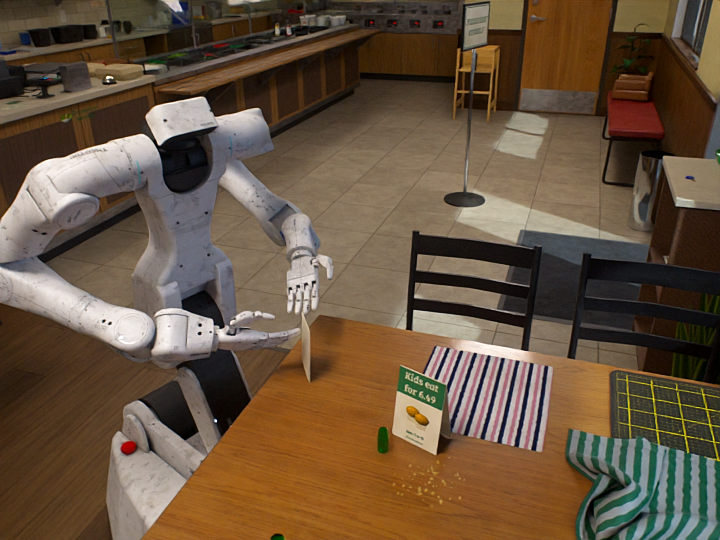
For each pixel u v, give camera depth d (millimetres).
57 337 2872
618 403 1266
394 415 1183
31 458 2169
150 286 1344
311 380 1354
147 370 2630
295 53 5741
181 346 1212
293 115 6269
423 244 1845
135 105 4023
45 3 6090
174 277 1347
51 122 3408
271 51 5638
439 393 1106
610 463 1109
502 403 1274
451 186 4711
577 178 4844
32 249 1198
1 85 3415
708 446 1152
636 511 984
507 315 1816
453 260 3553
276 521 1014
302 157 5461
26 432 2290
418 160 5334
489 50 6288
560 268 3425
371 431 1205
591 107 6713
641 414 1235
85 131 3653
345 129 6349
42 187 1101
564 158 5331
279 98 5923
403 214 4205
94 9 6698
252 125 1367
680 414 1233
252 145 1374
